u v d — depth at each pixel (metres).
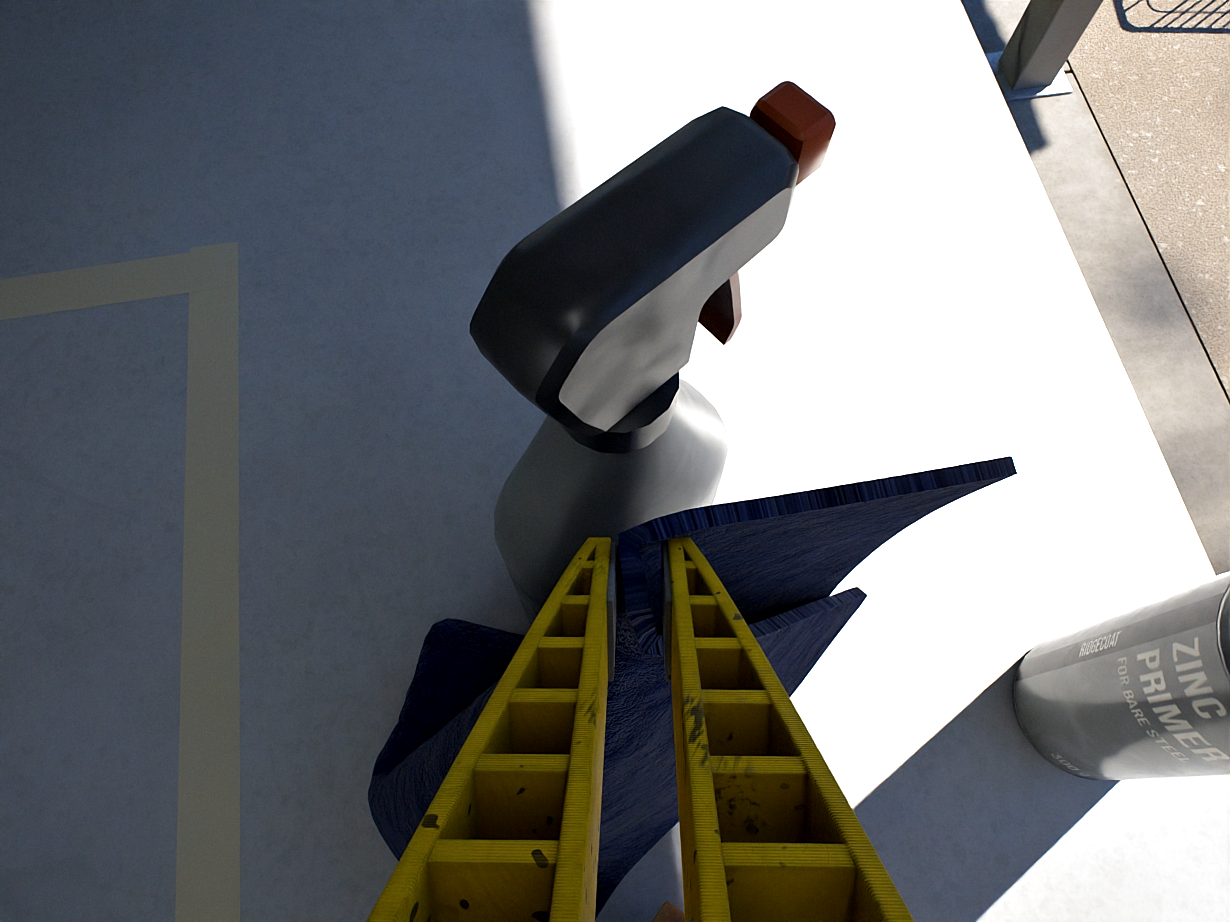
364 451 0.442
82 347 0.464
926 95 0.533
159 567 0.419
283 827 0.376
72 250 0.486
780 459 0.442
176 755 0.387
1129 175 1.458
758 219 0.180
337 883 0.368
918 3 0.562
